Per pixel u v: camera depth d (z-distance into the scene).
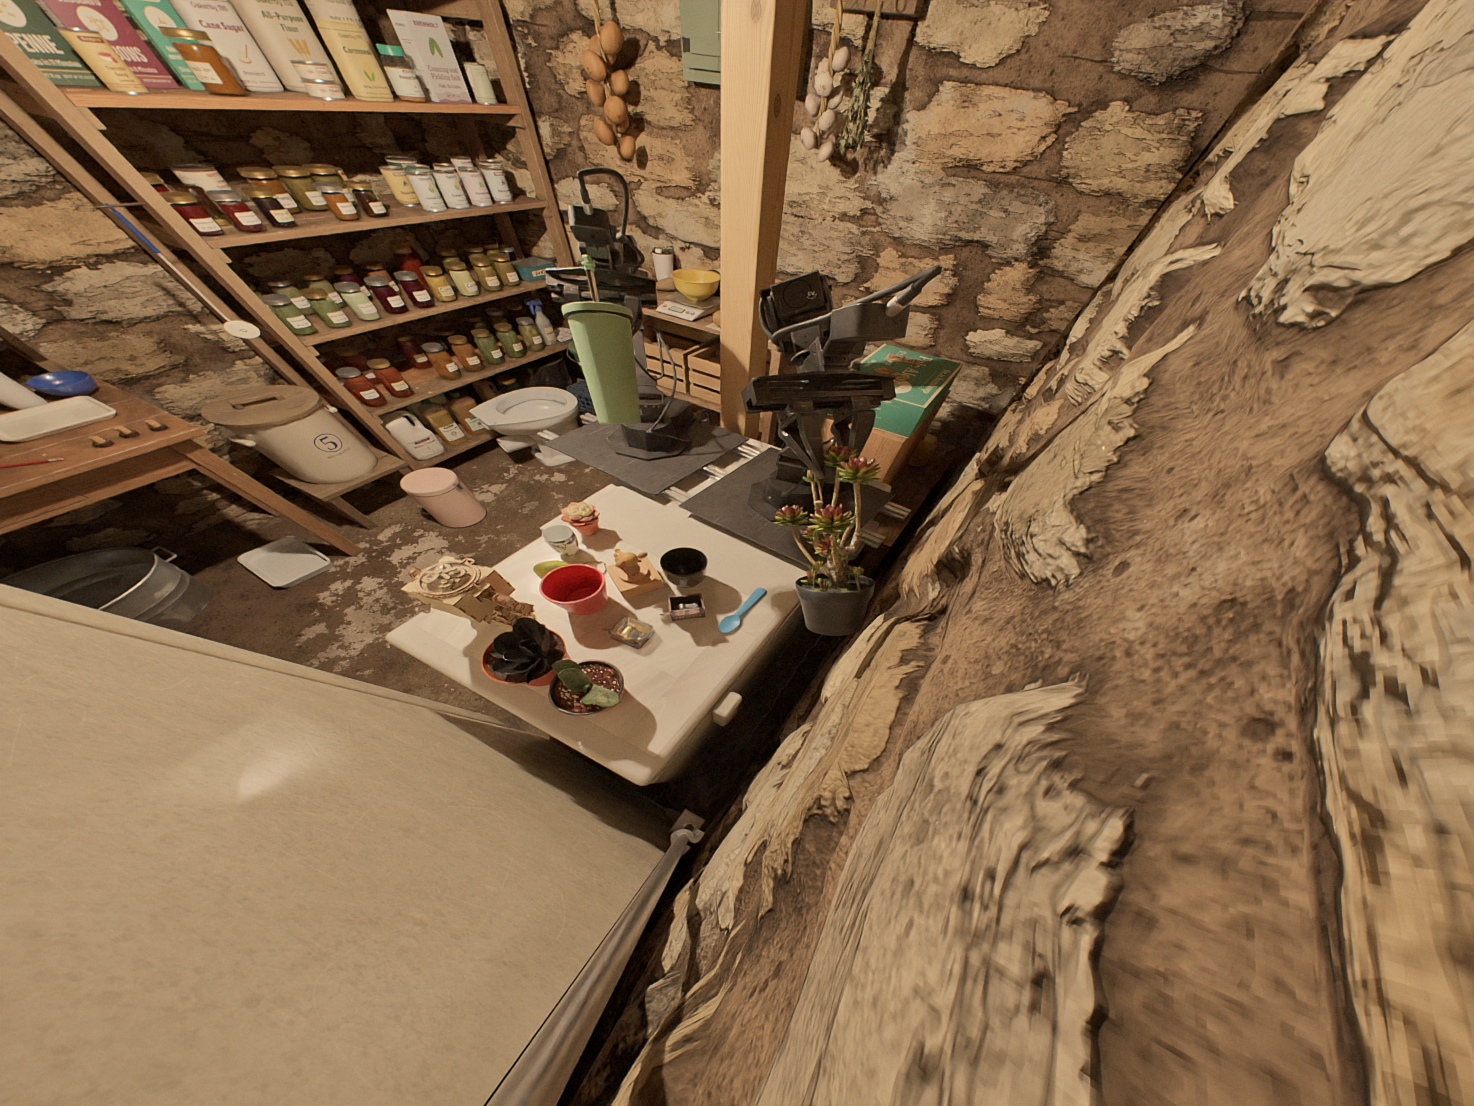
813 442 0.393
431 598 0.606
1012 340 1.523
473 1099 0.162
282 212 1.266
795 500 0.933
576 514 0.862
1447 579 0.052
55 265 1.239
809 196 1.444
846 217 1.454
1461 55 0.131
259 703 0.421
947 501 1.001
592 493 2.187
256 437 1.482
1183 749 0.086
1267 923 0.055
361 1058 0.155
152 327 1.441
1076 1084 0.054
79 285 1.281
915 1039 0.070
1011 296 1.417
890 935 0.092
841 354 0.369
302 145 1.463
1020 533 0.229
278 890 0.209
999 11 0.991
